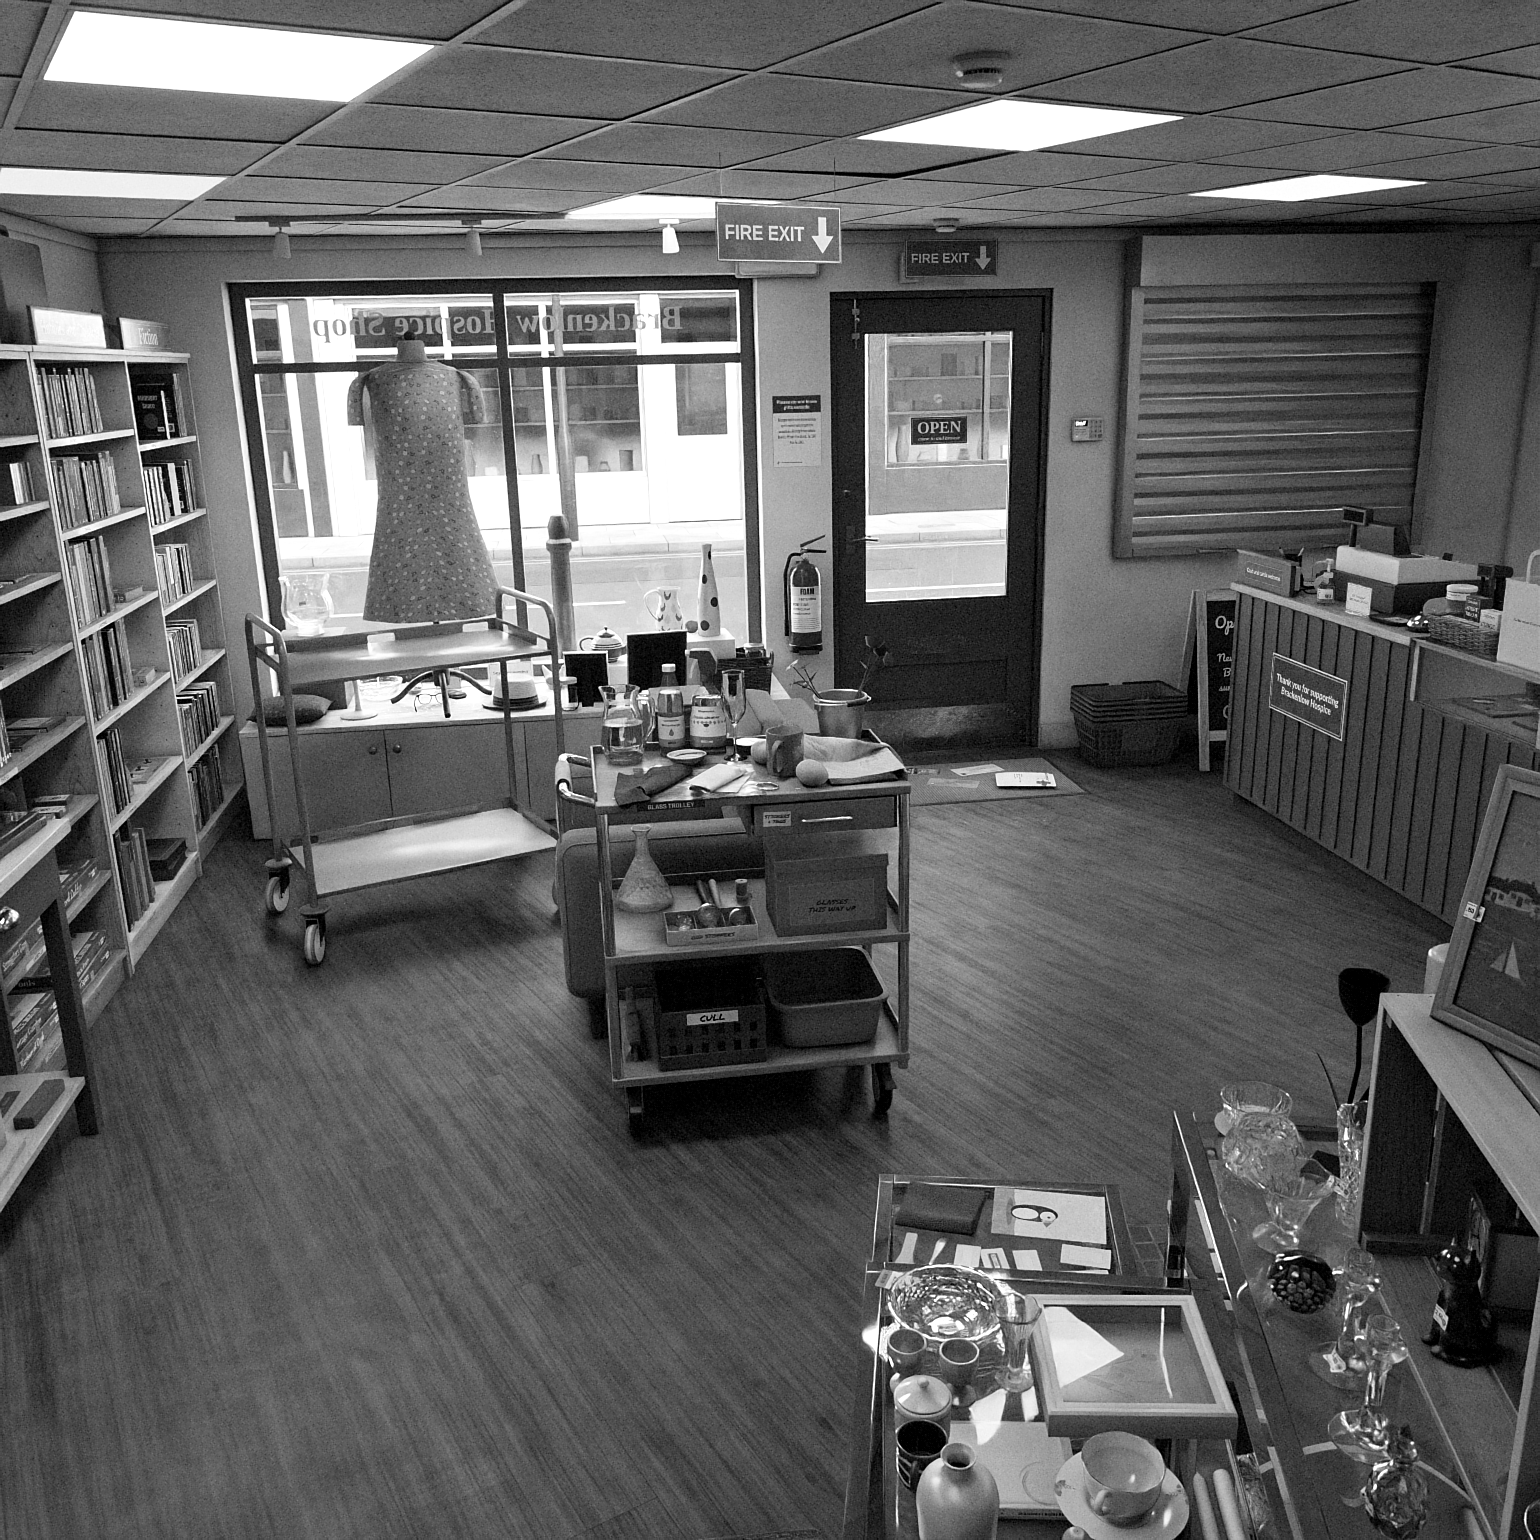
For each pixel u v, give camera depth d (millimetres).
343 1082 3632
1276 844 5224
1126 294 6032
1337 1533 1800
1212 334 6134
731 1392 2501
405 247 5560
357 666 4402
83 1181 3210
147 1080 3667
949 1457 1488
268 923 4702
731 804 3079
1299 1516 1236
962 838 5373
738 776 3190
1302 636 4964
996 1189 2310
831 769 3231
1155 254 5858
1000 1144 3271
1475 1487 1252
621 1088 3234
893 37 2399
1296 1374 2511
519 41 2365
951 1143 3280
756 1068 3269
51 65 2445
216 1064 3743
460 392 5444
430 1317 2719
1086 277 6010
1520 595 3842
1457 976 1435
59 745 4072
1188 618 6211
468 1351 2622
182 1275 2865
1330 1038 3738
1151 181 4441
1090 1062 3641
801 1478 2304
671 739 3372
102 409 4673
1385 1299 1503
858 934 3227
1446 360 6358
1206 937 4405
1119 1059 3653
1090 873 4976
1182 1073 3574
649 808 3052
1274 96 3043
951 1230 2190
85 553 4220
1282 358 6204
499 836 4865
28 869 2983
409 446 5333
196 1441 2416
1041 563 6360
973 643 6443
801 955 3588
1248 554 5322
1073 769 6240
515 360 5880
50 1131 3136
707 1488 2288
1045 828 5465
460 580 5456
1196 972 4157
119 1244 2973
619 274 5721
